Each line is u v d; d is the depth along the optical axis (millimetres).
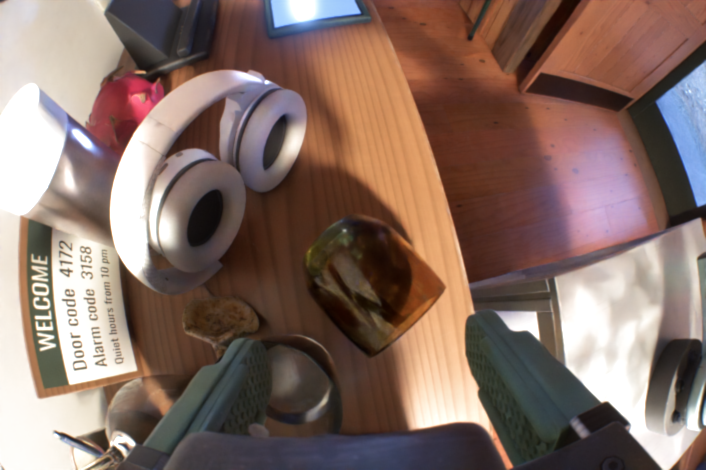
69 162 109
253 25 327
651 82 1060
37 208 98
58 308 151
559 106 1429
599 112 1464
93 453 128
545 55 1103
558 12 1062
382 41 327
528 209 1263
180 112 124
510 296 389
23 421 95
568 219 1268
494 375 85
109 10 178
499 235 1227
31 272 130
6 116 75
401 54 1419
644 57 895
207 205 194
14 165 70
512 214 1252
